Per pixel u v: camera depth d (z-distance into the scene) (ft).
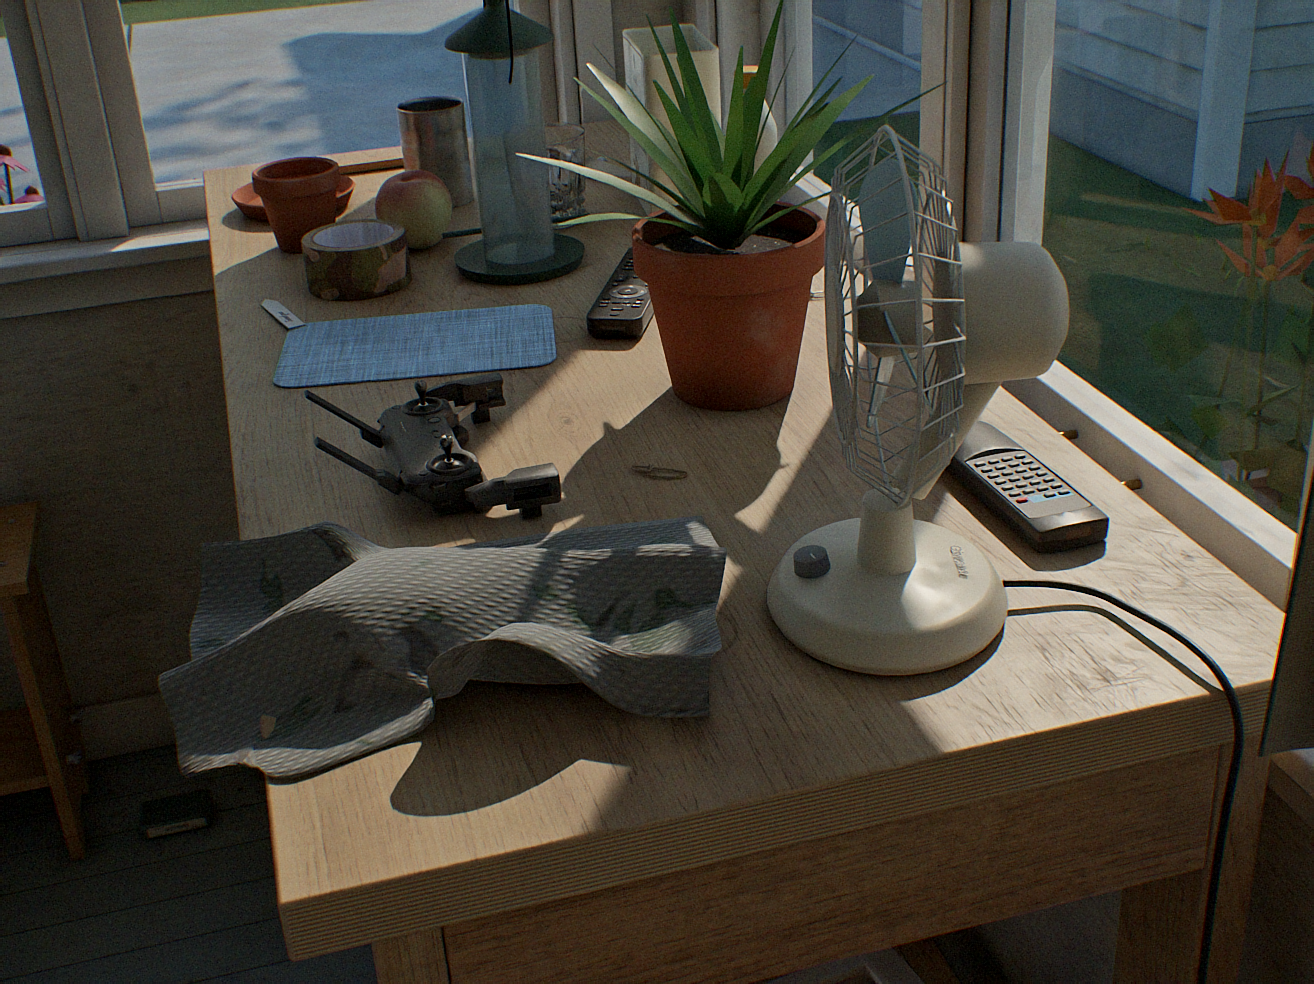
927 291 5.038
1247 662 2.977
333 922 2.558
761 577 3.350
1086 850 3.163
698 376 4.072
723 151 4.263
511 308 4.863
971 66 4.628
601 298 4.729
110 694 7.608
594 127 6.826
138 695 7.651
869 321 2.884
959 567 3.153
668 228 4.223
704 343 4.000
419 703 2.965
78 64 6.419
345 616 2.970
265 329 4.831
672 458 3.884
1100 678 2.955
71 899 6.805
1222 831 2.991
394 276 5.048
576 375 4.383
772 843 2.747
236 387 4.432
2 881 6.934
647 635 3.147
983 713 2.876
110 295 6.768
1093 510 3.411
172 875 6.911
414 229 5.332
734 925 2.985
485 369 4.437
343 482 3.859
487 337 4.656
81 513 7.184
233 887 6.821
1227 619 3.112
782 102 6.544
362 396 4.329
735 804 2.690
